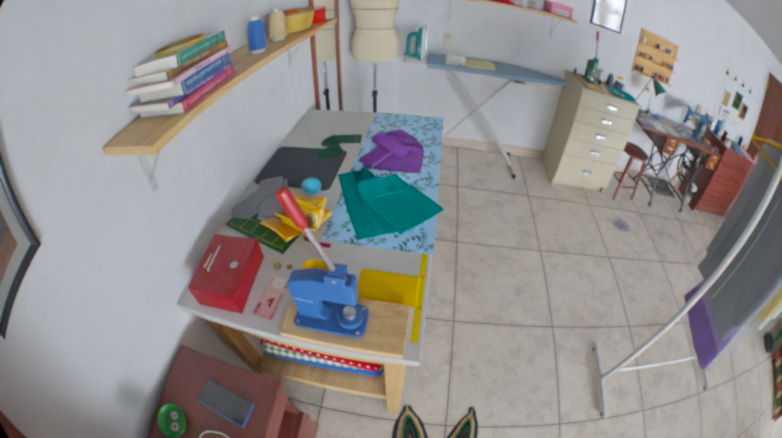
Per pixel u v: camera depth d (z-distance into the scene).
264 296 0.805
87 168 0.413
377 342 0.713
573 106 2.101
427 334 1.586
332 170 1.215
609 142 2.149
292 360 1.129
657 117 2.122
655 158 2.547
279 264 0.884
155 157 0.634
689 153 2.387
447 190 2.429
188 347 0.799
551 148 2.574
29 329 0.215
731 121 1.946
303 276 0.638
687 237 2.129
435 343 1.549
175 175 0.726
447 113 2.689
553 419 1.213
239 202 1.073
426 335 1.582
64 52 0.258
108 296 0.488
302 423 0.910
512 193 2.438
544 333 1.576
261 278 0.847
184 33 0.618
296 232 0.953
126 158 0.532
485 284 1.821
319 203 1.007
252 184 1.149
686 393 1.140
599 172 2.350
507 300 1.740
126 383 0.499
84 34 0.295
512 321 1.639
